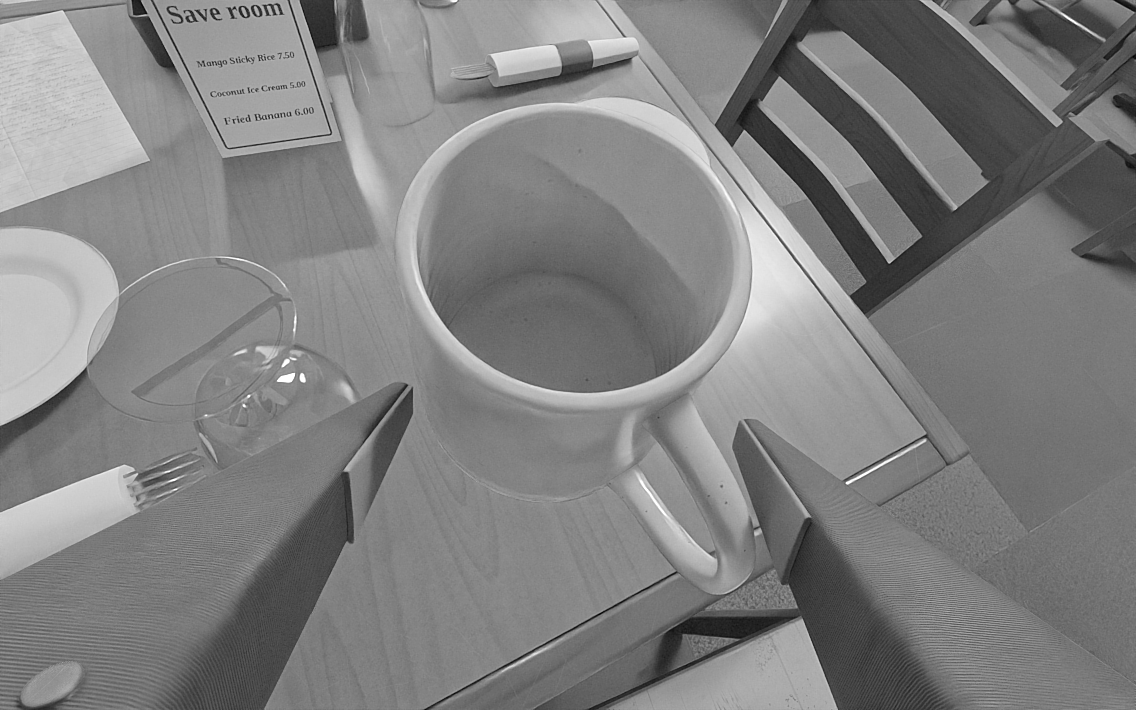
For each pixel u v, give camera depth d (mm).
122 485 309
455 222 131
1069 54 2179
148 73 498
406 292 96
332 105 508
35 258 380
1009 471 1249
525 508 355
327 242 435
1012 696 59
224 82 419
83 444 341
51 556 63
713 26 1964
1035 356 1419
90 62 496
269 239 429
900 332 1402
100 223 417
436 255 130
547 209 153
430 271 128
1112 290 1570
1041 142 505
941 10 571
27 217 412
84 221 417
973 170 1754
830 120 705
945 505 1189
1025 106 515
